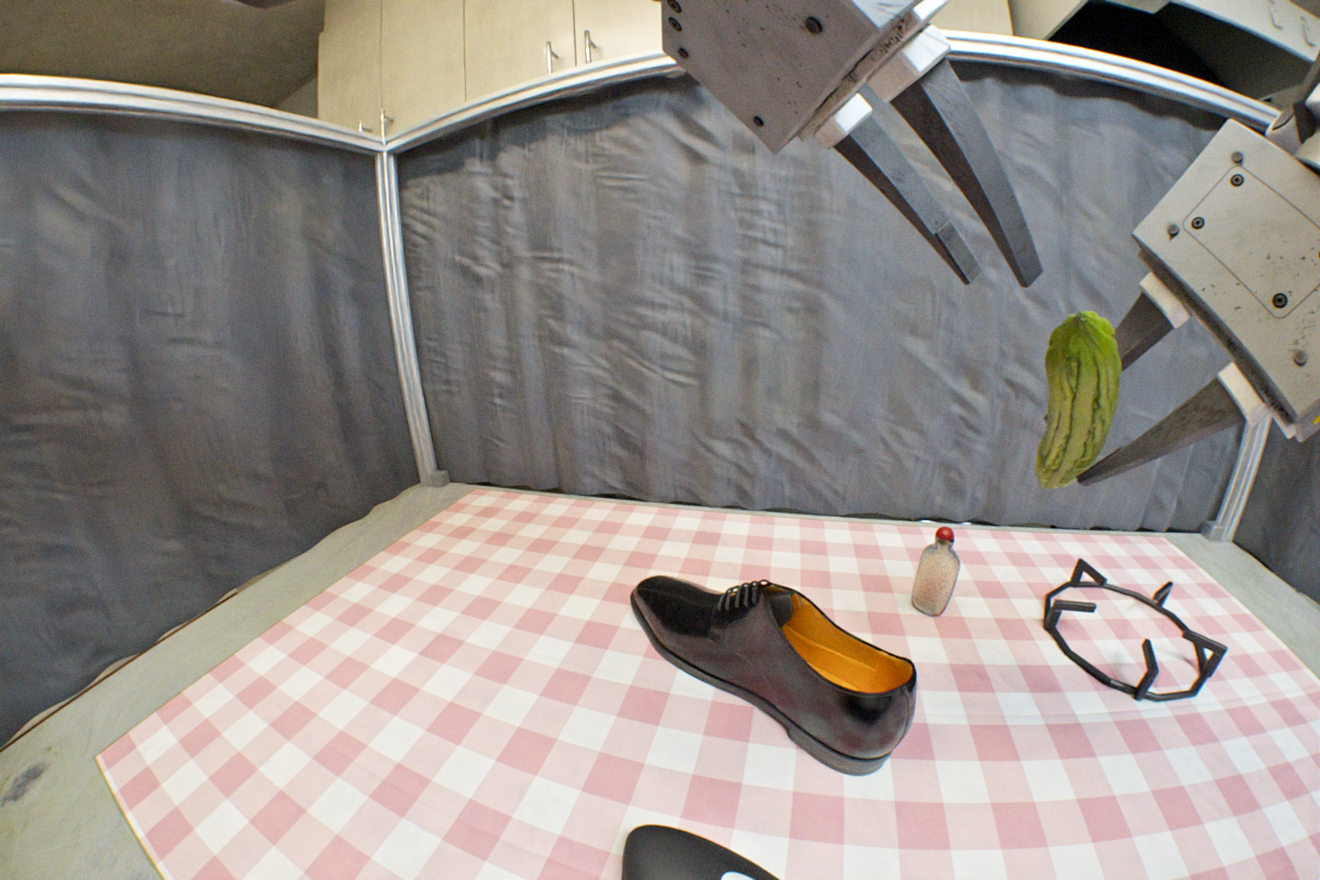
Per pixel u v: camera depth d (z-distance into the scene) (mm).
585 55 788
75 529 294
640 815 255
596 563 573
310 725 311
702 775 282
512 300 709
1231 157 82
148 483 384
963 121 107
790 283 577
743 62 144
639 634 440
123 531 355
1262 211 74
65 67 560
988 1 493
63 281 259
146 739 250
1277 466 305
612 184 596
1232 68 302
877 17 80
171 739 260
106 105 228
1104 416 144
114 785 195
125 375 348
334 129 535
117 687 297
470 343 777
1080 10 511
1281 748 120
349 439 702
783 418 645
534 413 774
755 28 118
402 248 727
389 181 667
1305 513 243
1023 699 286
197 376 445
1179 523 453
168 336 401
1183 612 305
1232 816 110
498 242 691
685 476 723
